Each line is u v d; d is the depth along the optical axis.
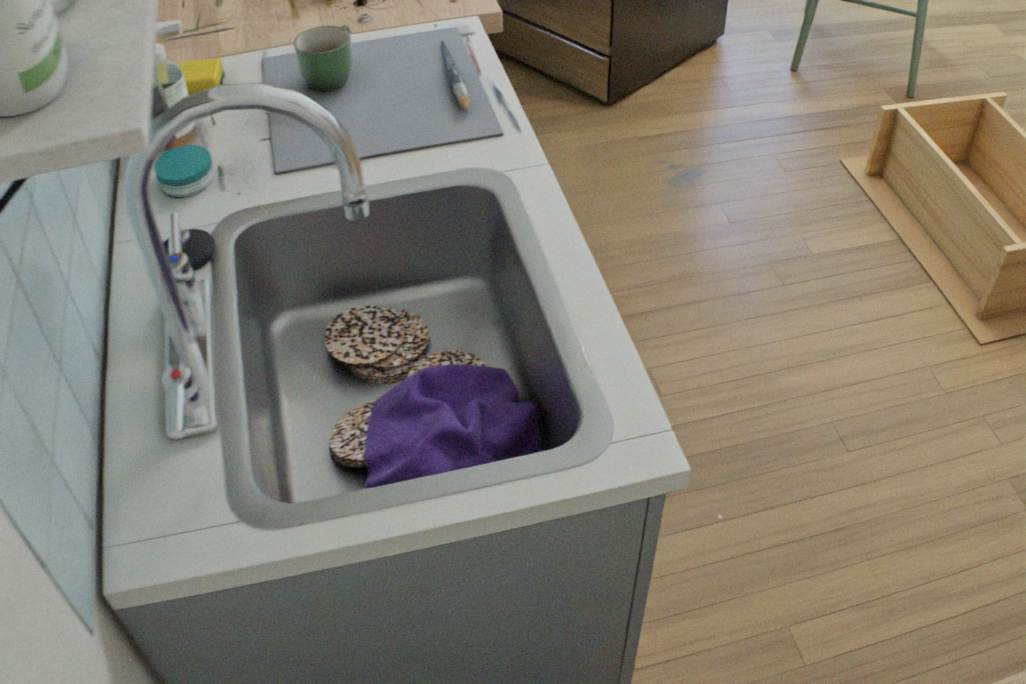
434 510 0.896
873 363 2.200
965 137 2.655
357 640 0.996
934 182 2.419
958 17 3.350
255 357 1.133
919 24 2.816
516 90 2.966
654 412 0.972
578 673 1.192
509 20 2.960
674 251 2.460
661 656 1.727
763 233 2.507
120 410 0.978
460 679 1.121
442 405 1.133
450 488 0.910
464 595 0.983
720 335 2.263
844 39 3.205
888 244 2.480
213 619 0.903
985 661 1.692
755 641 1.742
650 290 2.365
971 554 1.851
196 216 1.188
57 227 0.938
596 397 0.983
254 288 1.222
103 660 0.818
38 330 0.822
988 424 2.075
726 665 1.712
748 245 2.475
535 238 1.146
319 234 1.219
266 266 1.226
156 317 1.069
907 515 1.919
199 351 1.016
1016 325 2.270
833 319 2.296
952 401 2.120
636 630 1.149
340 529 0.882
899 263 2.430
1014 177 2.517
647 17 2.781
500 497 0.906
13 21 0.557
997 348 2.228
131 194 0.854
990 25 3.320
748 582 1.826
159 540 0.872
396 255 1.273
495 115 1.315
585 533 0.956
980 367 2.188
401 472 1.067
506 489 0.912
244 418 0.969
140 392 0.994
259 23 1.561
